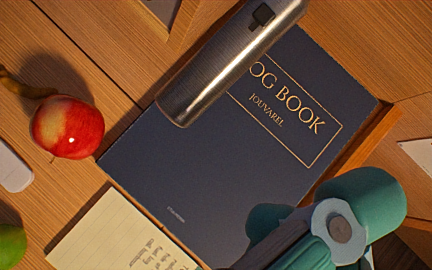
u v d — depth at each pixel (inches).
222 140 17.02
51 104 14.10
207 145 16.89
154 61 17.69
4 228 14.60
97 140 14.94
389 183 3.95
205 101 8.74
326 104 18.01
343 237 3.56
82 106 14.42
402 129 19.67
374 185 3.89
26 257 15.81
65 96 14.52
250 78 17.60
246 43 8.27
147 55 17.67
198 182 16.63
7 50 16.75
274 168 17.23
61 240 15.77
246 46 8.30
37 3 17.21
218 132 17.04
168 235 16.79
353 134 18.02
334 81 18.22
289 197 17.16
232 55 8.34
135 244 16.20
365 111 18.27
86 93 17.03
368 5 14.83
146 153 16.44
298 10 8.23
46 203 16.20
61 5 17.36
